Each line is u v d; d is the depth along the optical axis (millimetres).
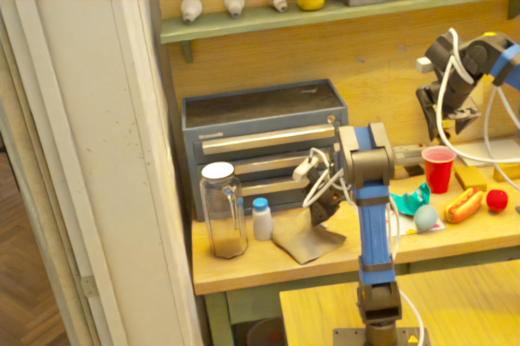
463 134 2035
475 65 1169
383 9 1620
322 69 1870
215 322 1634
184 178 2031
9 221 3624
